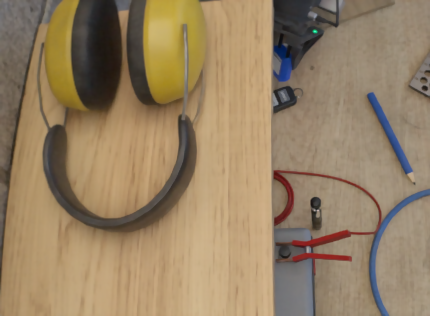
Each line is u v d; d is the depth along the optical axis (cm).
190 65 39.9
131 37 37.5
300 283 78.4
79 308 40.2
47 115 44.6
